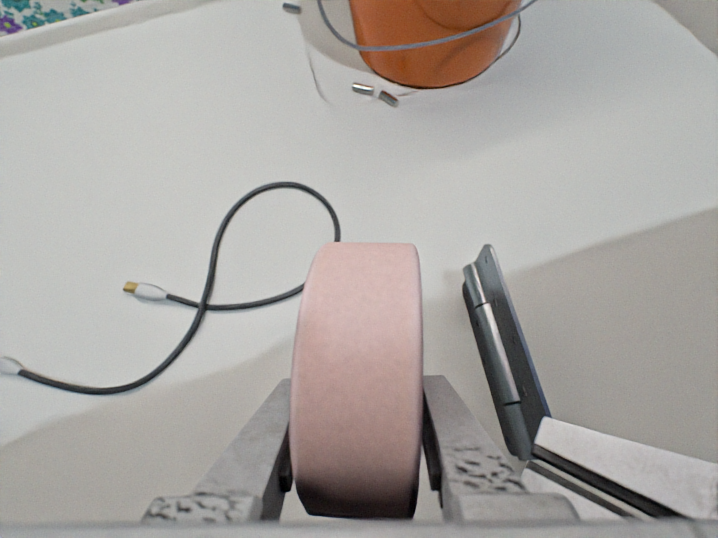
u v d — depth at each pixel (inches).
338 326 2.76
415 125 16.37
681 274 12.91
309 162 15.83
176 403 12.04
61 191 15.91
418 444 2.60
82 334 13.19
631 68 17.09
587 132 15.69
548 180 14.81
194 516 2.15
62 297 13.83
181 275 13.94
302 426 2.65
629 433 10.99
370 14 14.93
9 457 11.64
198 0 21.08
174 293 13.65
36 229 15.16
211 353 12.65
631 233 13.66
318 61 18.43
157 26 20.30
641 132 15.54
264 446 2.82
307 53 18.72
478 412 11.44
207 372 12.40
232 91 17.88
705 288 12.66
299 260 13.93
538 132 15.84
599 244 13.54
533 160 15.25
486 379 11.83
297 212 14.82
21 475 11.41
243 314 13.17
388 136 16.19
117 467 11.35
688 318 12.28
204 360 12.57
